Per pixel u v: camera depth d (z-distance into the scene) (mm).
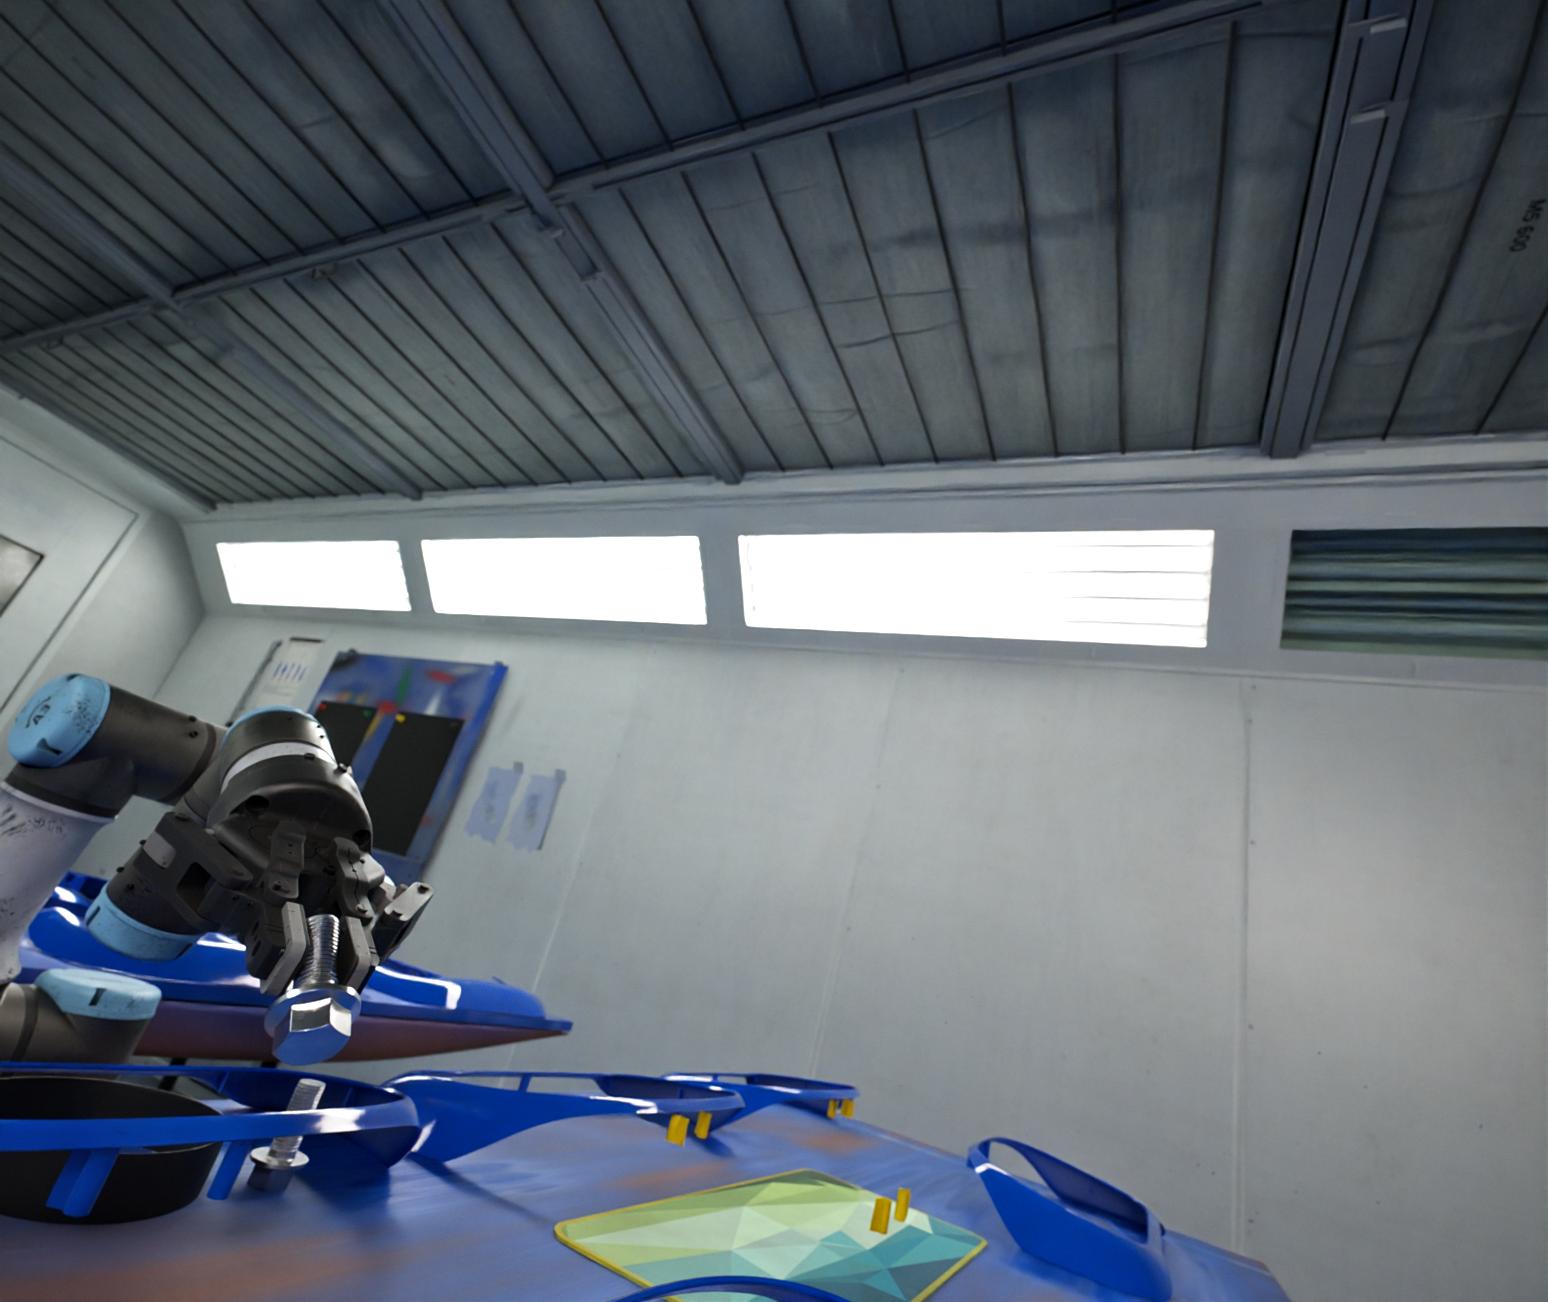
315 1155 523
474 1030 1365
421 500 3437
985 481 2300
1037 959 2023
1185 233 1530
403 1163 552
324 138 1843
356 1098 557
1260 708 2097
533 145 1733
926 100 1405
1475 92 1216
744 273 1899
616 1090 960
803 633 2749
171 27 1690
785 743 2620
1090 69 1327
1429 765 1889
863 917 2249
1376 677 2014
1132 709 2228
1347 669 2038
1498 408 1714
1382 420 1824
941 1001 2065
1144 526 2161
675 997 2354
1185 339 1750
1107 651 2303
